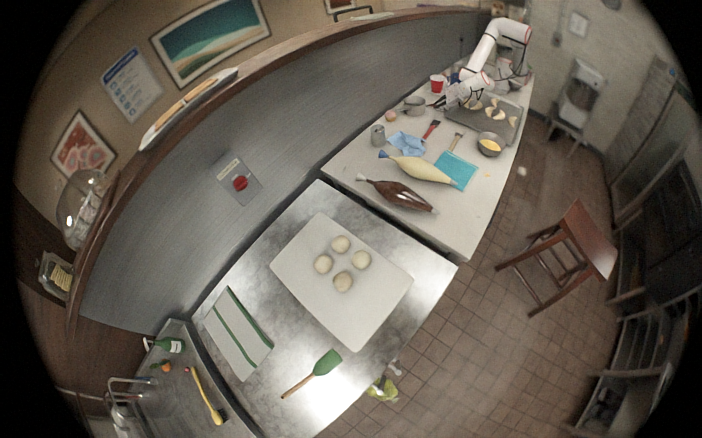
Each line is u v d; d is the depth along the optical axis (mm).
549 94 1796
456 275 1392
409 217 702
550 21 1015
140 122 1058
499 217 1560
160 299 502
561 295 822
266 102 554
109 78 545
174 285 547
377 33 697
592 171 1579
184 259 557
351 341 536
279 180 773
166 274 505
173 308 566
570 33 923
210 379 468
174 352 520
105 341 257
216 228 631
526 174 1734
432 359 1117
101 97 565
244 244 778
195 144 441
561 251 1268
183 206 489
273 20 1502
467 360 1061
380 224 740
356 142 954
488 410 813
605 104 1141
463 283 1351
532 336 1014
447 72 1295
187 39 983
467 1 1555
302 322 596
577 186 1534
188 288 609
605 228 1207
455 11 789
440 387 999
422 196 738
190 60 1147
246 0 1119
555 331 966
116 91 680
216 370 958
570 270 970
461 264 1427
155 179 378
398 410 957
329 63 638
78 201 659
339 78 717
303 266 685
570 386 656
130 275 374
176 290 561
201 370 485
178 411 474
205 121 432
